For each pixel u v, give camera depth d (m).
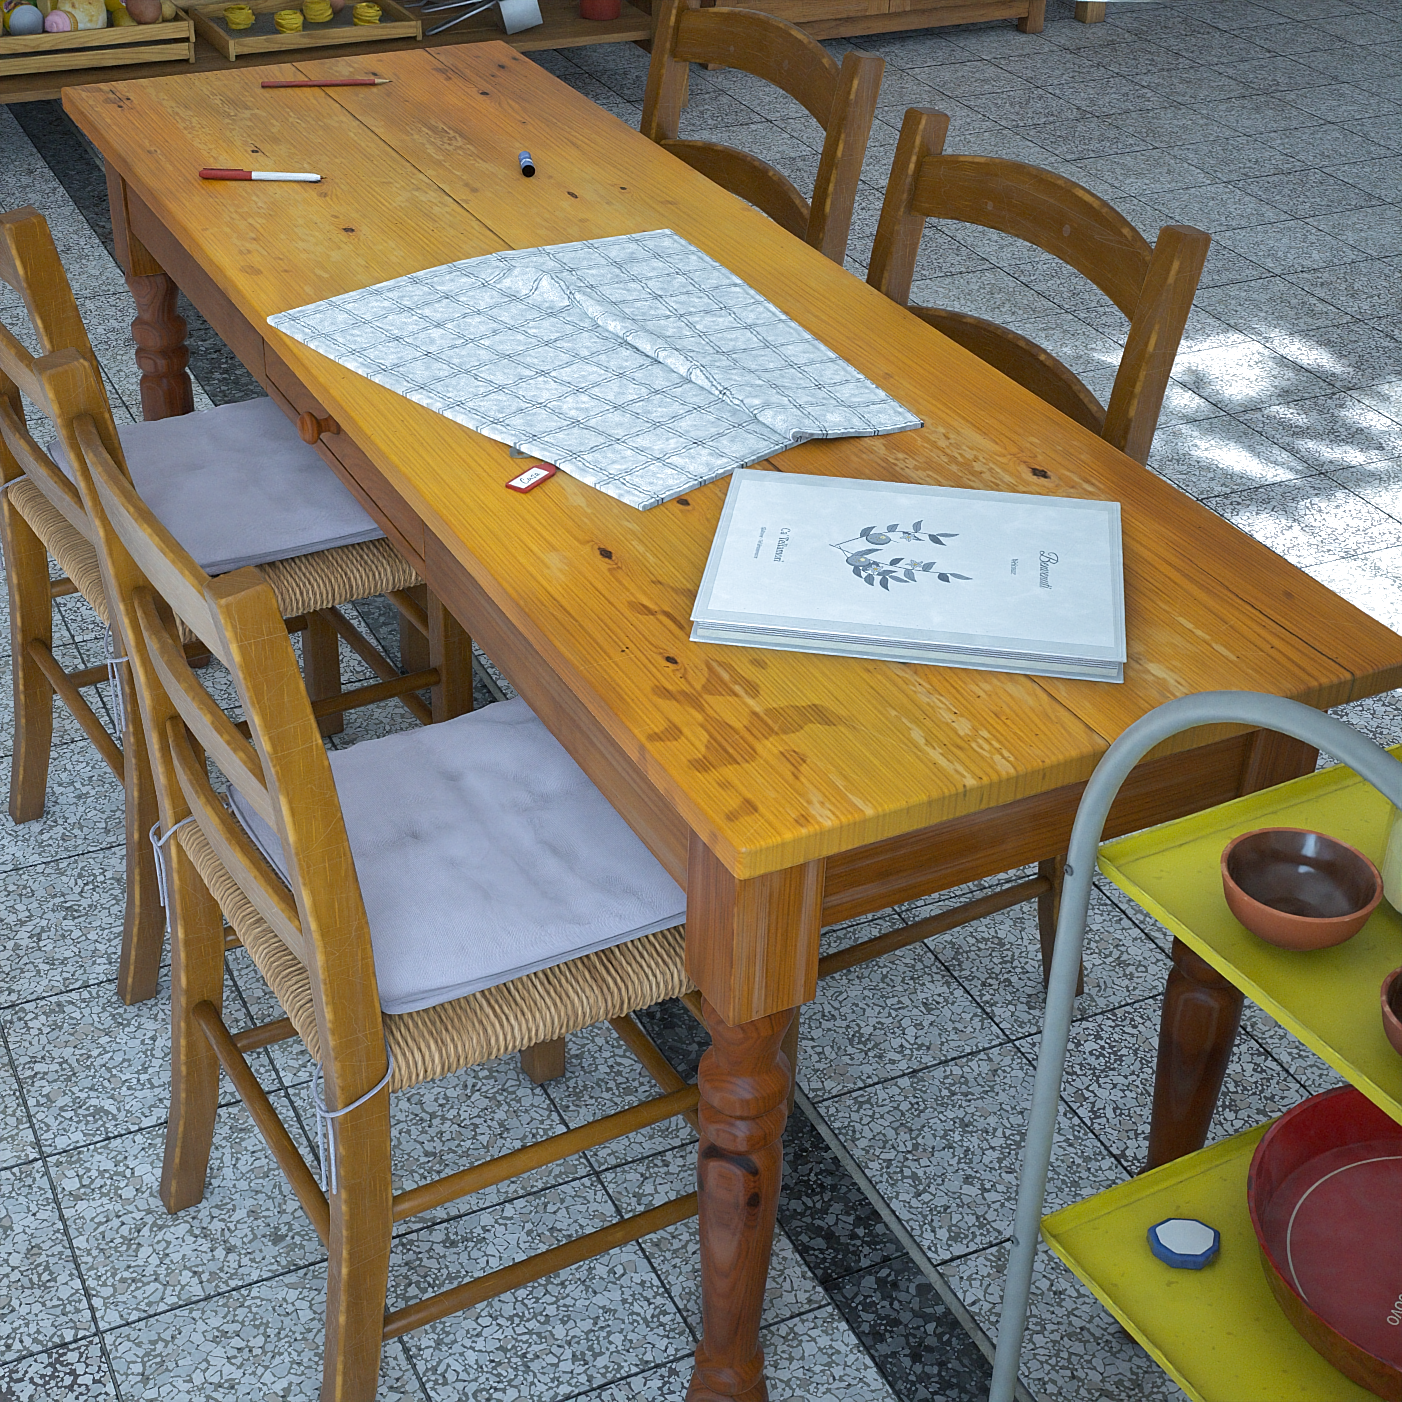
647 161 2.515
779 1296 2.108
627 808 1.649
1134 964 2.550
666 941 1.818
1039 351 2.231
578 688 1.583
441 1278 2.115
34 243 1.974
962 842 1.582
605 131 2.602
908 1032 2.436
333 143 2.534
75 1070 2.347
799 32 2.602
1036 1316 2.097
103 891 2.610
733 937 1.512
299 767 1.498
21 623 2.590
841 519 1.740
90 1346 2.035
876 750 1.496
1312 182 4.904
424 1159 2.248
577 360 2.025
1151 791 1.654
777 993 1.560
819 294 2.190
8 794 2.772
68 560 2.355
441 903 1.766
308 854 1.538
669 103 2.820
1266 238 4.596
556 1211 2.192
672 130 2.842
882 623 1.603
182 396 2.817
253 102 2.652
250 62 4.856
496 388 1.968
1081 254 2.158
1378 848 1.399
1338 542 3.455
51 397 1.705
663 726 1.513
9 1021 2.410
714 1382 1.783
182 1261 2.124
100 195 4.608
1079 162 4.980
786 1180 2.238
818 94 2.563
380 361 2.010
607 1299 2.098
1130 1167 2.269
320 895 1.561
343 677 3.030
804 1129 2.302
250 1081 1.974
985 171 2.257
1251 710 1.175
